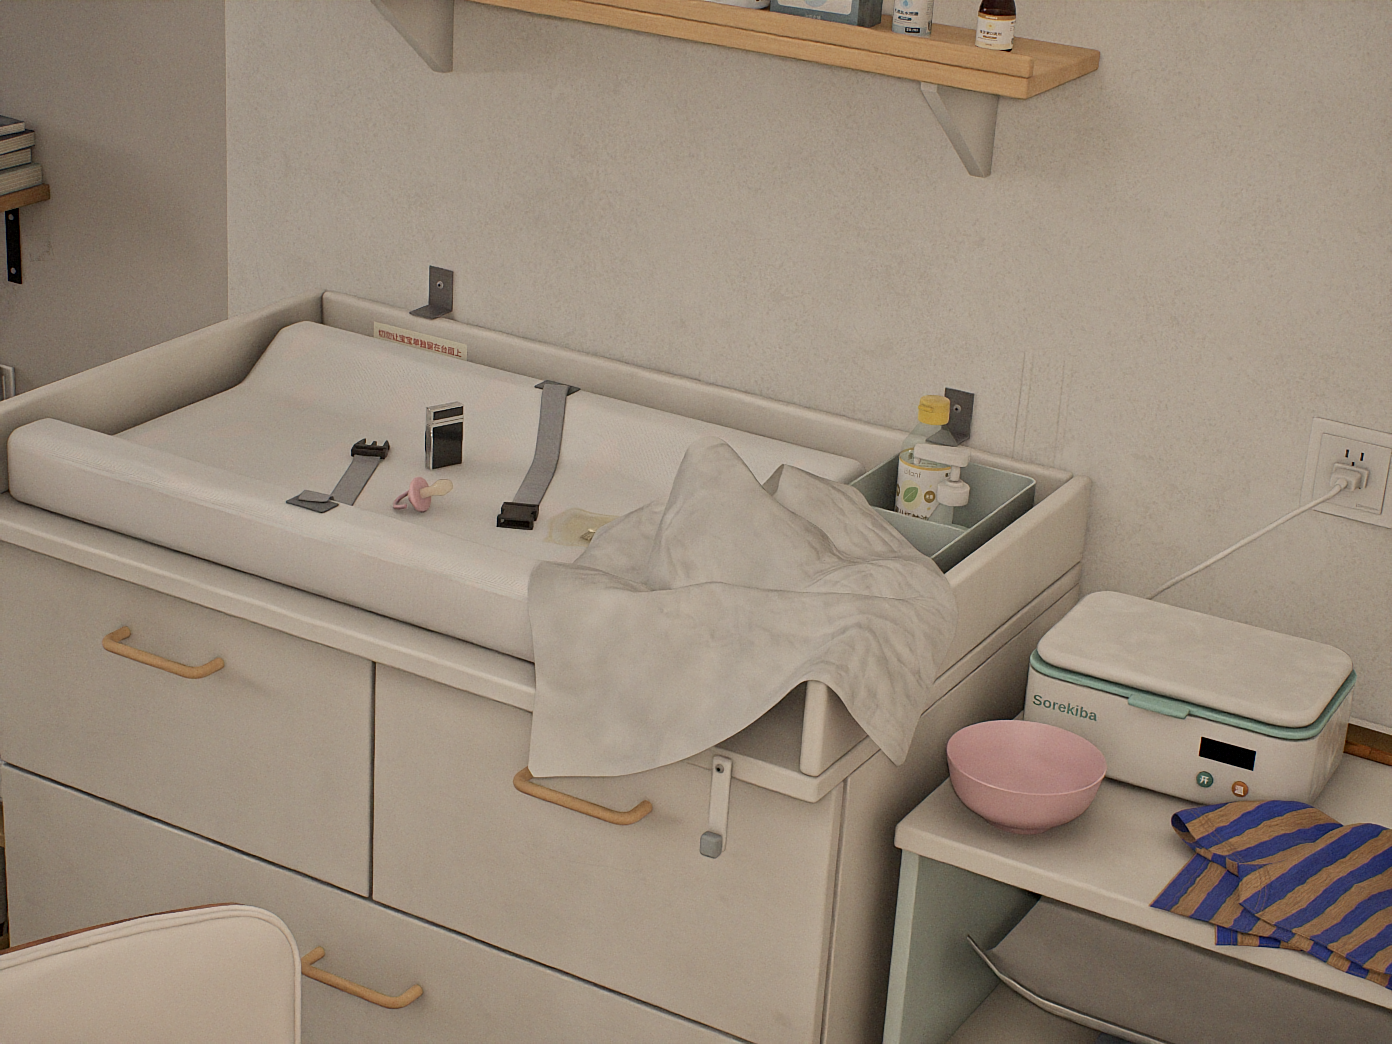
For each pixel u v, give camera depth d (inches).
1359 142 85.16
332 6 104.88
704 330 100.49
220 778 92.29
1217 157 87.79
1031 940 90.69
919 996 85.51
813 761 76.83
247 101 108.65
